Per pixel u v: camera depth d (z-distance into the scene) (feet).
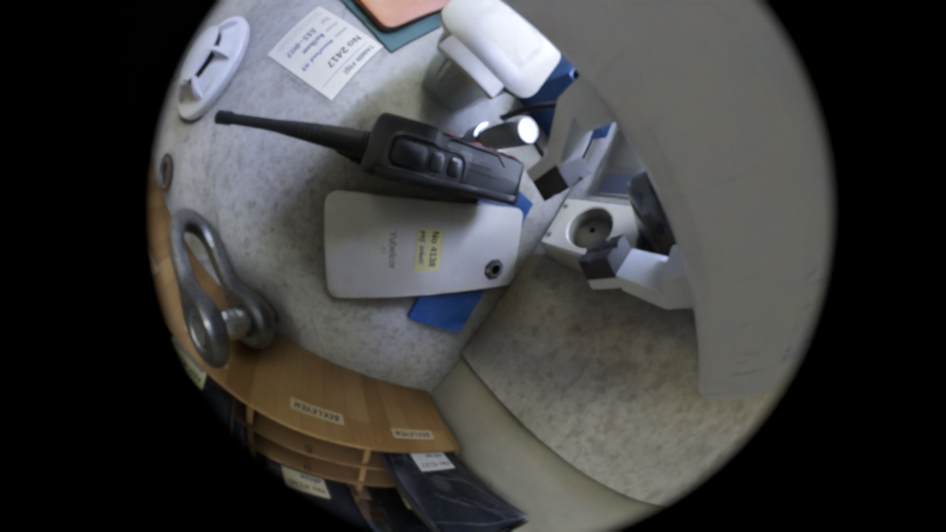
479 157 0.397
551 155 0.231
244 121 0.168
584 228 0.593
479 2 0.245
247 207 0.273
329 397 0.278
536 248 0.770
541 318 0.569
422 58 0.468
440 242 0.522
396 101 0.457
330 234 0.373
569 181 0.235
